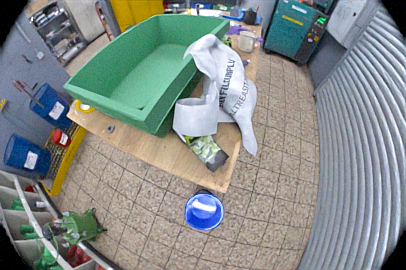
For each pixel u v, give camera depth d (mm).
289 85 1710
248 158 1233
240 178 1152
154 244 872
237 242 899
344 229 519
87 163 1154
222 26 327
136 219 961
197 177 297
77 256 547
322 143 1240
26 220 362
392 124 346
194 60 255
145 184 1109
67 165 1085
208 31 430
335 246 504
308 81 1810
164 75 435
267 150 1268
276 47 1853
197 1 1985
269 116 1445
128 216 966
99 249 765
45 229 341
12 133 536
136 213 986
